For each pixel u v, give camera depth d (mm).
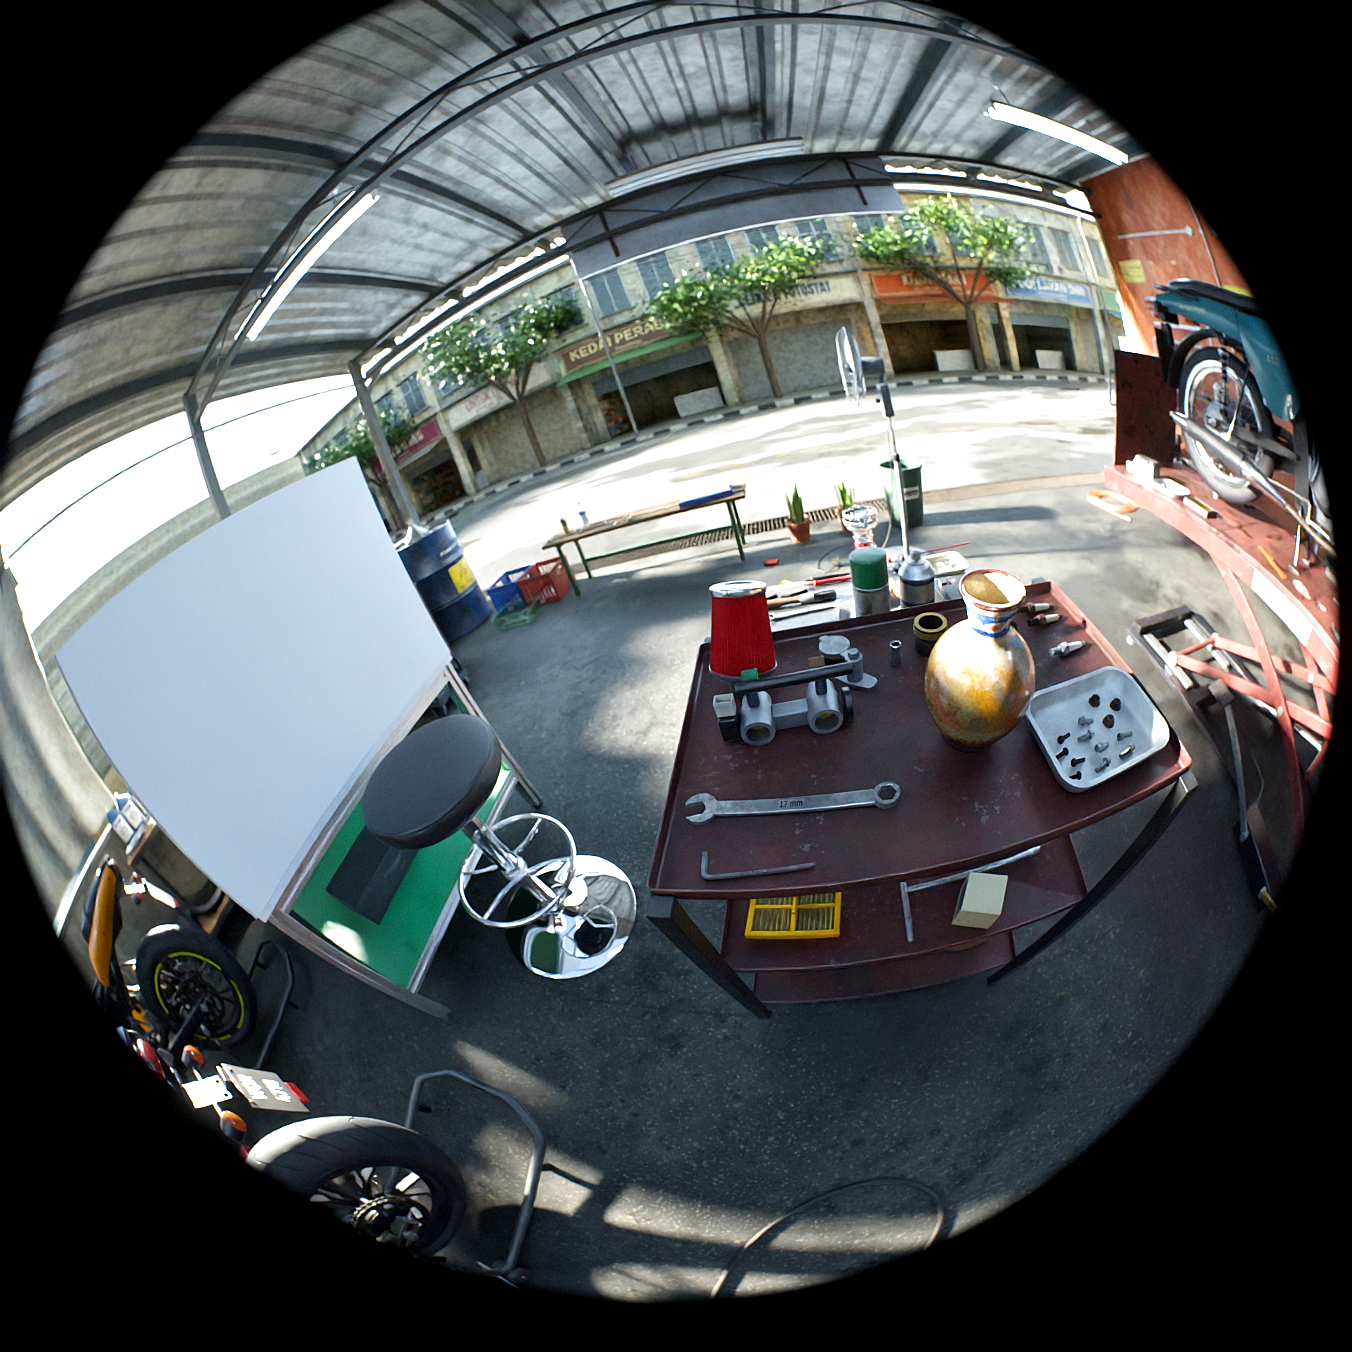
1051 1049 273
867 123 1078
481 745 805
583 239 2186
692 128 1291
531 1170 330
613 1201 273
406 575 1131
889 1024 573
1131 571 1342
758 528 3563
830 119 1099
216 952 600
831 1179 245
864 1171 236
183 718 439
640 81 795
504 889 915
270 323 1510
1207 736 512
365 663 949
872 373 1732
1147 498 776
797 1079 531
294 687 730
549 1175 343
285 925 518
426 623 1187
